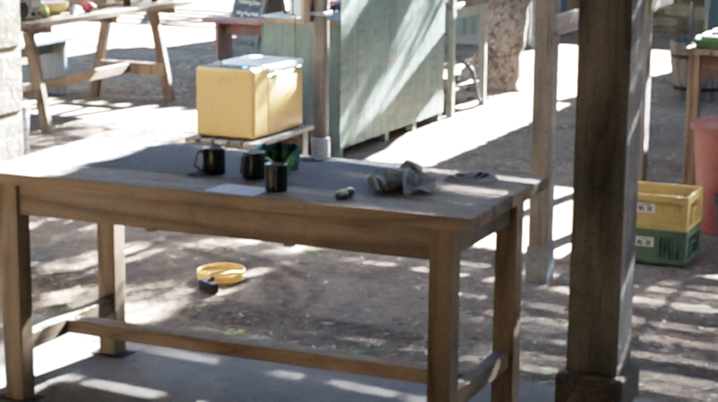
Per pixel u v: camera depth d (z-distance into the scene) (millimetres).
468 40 16749
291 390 5844
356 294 7149
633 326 6675
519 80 14107
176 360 6177
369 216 4986
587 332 5634
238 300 7033
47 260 7686
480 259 7795
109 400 5712
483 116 12122
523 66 15080
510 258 5511
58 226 8388
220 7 20673
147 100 12743
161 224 5348
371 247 5061
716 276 7504
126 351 6266
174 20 18982
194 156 5818
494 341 5587
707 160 8266
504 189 5295
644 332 6608
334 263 7689
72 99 12773
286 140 9927
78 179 5390
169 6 12409
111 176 5446
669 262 7661
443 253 4953
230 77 9344
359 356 5513
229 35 14600
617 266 5551
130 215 5389
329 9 10395
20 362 5656
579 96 5500
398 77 11064
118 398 5734
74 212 5475
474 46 16633
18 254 5582
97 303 6111
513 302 5535
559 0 7169
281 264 7661
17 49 6568
